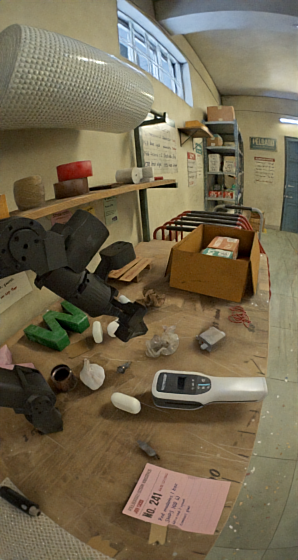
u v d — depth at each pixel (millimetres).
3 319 532
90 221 255
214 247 824
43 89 237
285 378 1085
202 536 115
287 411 874
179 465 244
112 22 474
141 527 142
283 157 3171
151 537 123
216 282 643
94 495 193
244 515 405
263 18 422
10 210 500
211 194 2467
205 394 315
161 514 163
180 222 1300
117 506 177
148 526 143
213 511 156
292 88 1912
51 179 605
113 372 438
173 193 1571
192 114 1709
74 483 209
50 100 274
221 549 249
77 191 504
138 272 795
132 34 805
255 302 619
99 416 339
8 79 169
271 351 1317
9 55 139
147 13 599
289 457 616
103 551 91
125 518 157
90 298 283
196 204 2215
